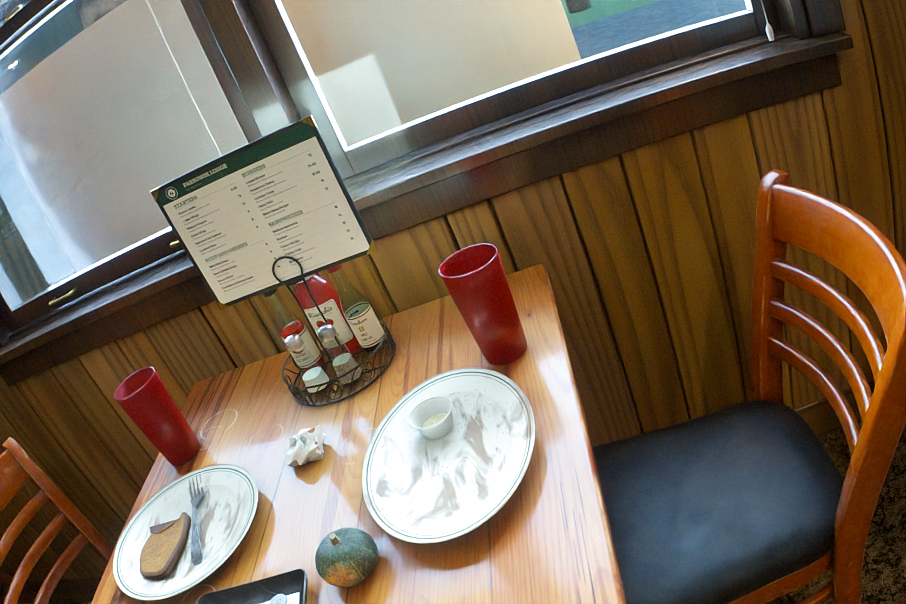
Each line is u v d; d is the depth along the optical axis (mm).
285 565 767
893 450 685
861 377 785
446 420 854
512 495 739
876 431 674
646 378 1417
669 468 1033
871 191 1191
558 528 672
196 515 906
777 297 1008
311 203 982
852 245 787
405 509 758
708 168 1185
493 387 893
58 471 1623
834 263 839
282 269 1039
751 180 1193
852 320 803
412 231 1258
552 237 1260
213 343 1390
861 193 1194
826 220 840
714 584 826
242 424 1100
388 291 1326
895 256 677
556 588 607
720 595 818
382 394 1020
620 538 954
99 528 1735
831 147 1155
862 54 1055
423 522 726
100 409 1498
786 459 945
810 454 934
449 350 1056
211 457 1045
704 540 887
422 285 1314
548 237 1260
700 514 930
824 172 1177
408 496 789
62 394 1481
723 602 824
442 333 1110
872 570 1125
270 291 1078
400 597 666
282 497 888
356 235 1009
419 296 1326
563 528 669
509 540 683
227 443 1065
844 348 844
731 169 1184
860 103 1104
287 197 977
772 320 1022
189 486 958
